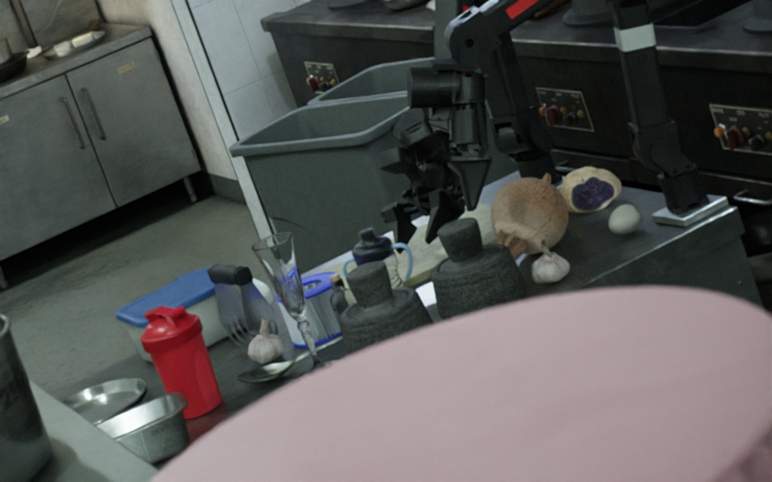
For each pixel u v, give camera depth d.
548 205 3.175
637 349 0.299
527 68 5.132
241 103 6.679
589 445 0.273
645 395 0.282
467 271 3.013
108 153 8.353
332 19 6.078
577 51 4.821
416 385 0.317
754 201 4.324
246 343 3.305
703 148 4.521
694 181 3.116
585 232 3.251
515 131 3.453
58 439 0.903
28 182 8.235
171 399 2.990
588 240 3.207
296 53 6.448
